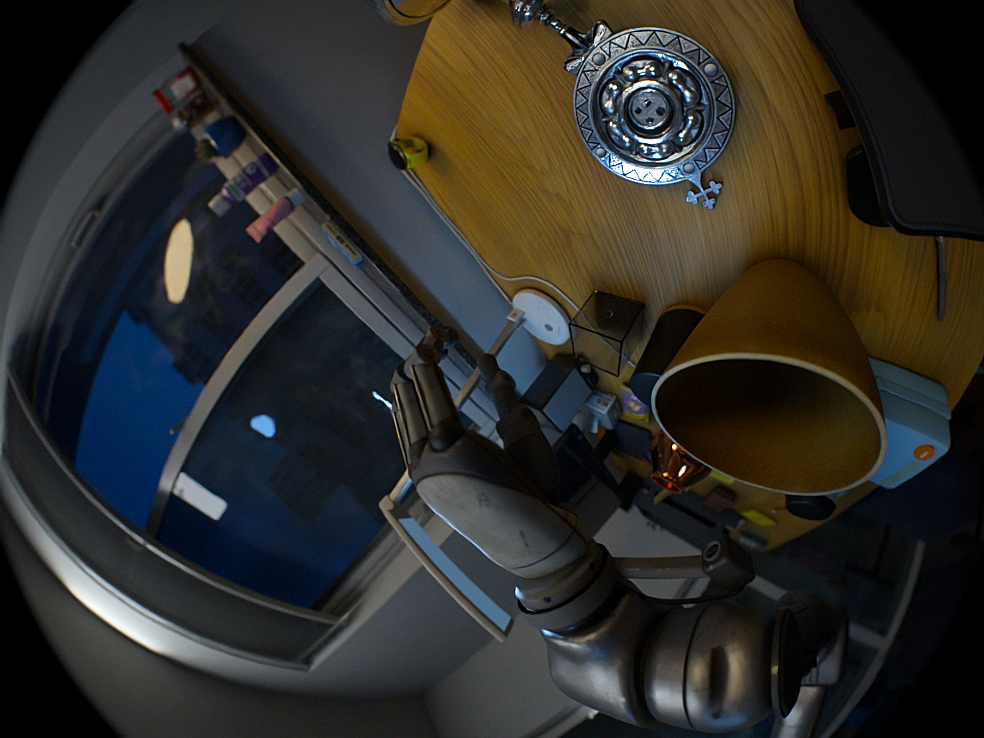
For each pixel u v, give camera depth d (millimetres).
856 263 58
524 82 133
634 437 571
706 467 278
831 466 68
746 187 98
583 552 105
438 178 316
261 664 299
